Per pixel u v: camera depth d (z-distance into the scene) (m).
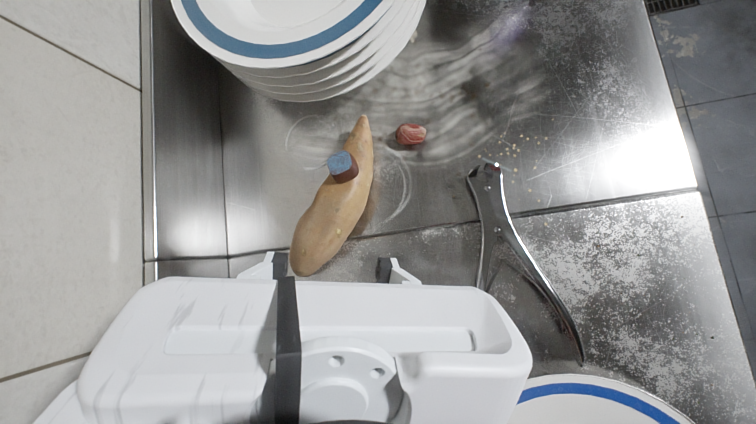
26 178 0.219
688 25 1.126
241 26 0.289
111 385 0.105
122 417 0.104
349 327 0.148
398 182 0.350
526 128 0.331
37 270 0.217
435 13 0.367
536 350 0.303
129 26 0.320
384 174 0.354
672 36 1.131
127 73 0.310
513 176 0.327
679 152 0.301
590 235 0.307
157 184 0.294
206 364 0.117
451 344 0.150
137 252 0.291
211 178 0.369
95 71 0.278
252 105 0.398
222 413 0.110
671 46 1.128
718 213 1.036
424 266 0.333
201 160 0.357
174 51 0.342
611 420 0.277
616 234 0.303
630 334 0.290
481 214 0.309
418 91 0.359
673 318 0.285
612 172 0.310
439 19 0.365
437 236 0.334
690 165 0.298
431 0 0.370
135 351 0.118
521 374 0.129
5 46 0.218
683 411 0.275
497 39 0.349
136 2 0.333
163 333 0.128
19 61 0.225
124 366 0.112
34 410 0.204
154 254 0.281
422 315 0.163
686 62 1.112
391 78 0.367
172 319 0.136
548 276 0.309
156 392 0.106
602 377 0.290
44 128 0.234
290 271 0.360
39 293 0.216
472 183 0.313
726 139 1.059
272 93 0.346
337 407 0.126
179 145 0.328
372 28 0.278
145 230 0.286
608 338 0.293
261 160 0.386
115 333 0.125
